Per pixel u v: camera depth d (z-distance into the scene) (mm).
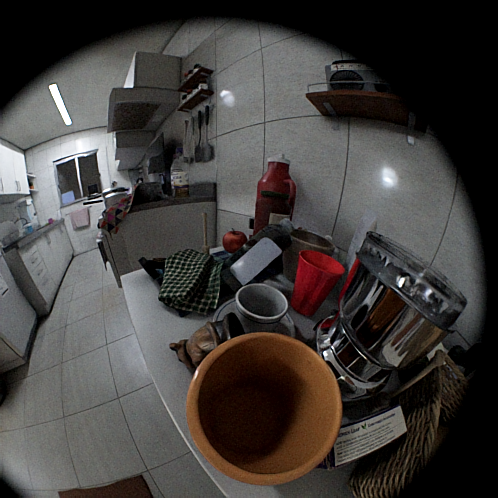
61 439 389
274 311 194
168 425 610
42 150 995
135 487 310
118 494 254
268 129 335
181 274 278
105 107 914
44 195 1527
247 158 473
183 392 141
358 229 190
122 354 940
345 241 328
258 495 55
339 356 104
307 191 362
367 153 158
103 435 500
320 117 188
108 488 263
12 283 715
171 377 155
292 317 224
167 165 1034
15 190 686
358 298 81
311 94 116
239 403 126
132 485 315
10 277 693
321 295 189
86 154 1652
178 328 212
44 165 1204
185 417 120
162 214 636
